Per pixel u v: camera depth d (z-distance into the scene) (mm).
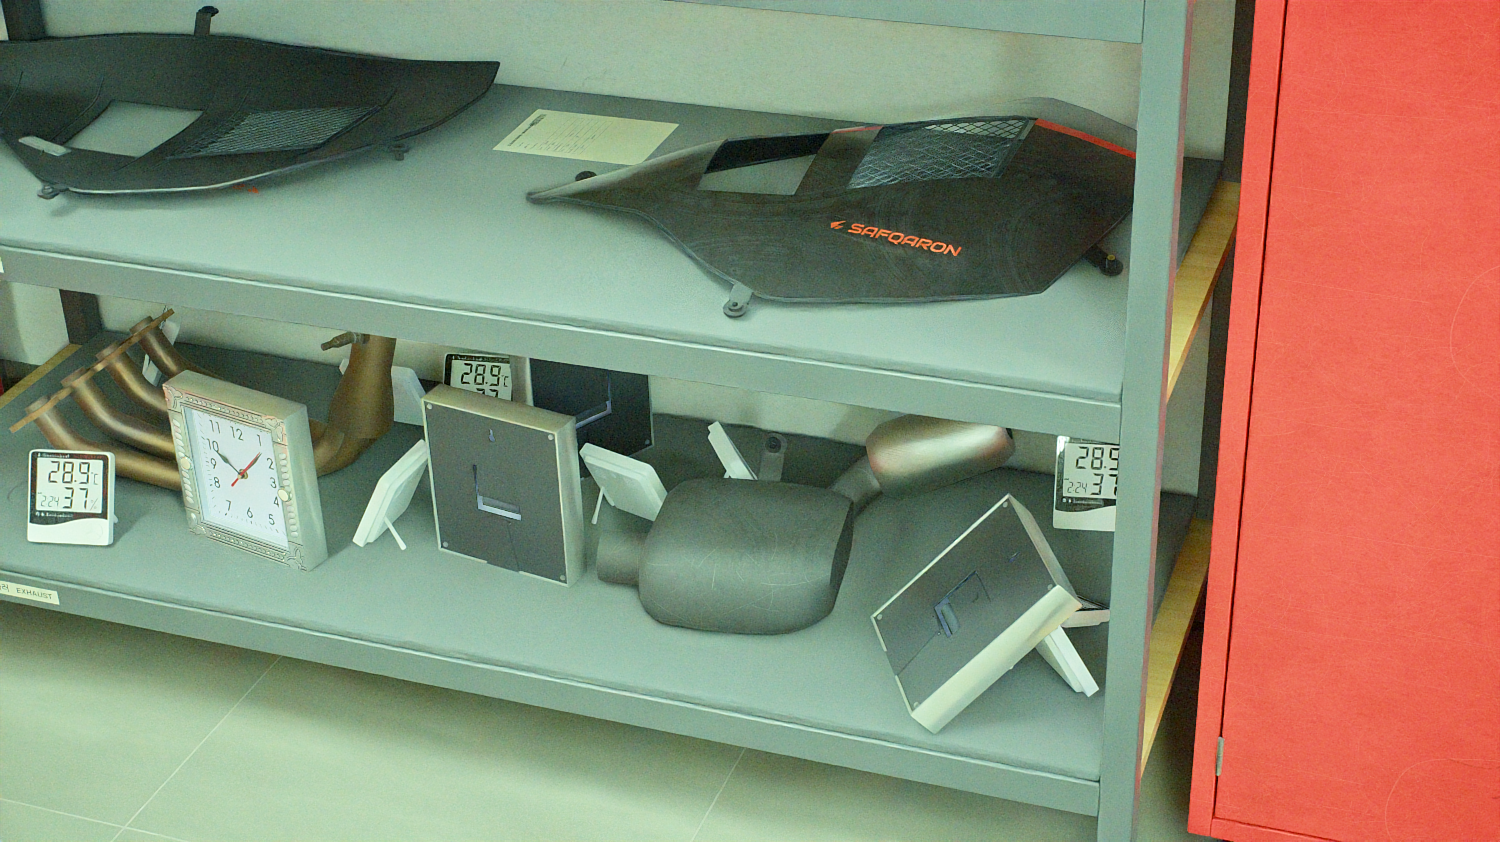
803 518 2480
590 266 2293
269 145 2579
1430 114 1913
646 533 2657
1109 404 2038
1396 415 2056
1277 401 2089
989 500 2698
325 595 2562
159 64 2683
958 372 2080
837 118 2645
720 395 2889
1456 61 1885
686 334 2162
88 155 2563
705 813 2474
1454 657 2154
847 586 2547
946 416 2102
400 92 2679
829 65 2616
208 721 2646
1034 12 1885
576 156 2541
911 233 2230
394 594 2560
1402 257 1982
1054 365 2080
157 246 2366
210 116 2660
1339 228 1989
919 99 2598
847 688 2380
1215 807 2337
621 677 2409
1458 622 2135
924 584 2412
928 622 2362
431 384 2993
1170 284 1971
